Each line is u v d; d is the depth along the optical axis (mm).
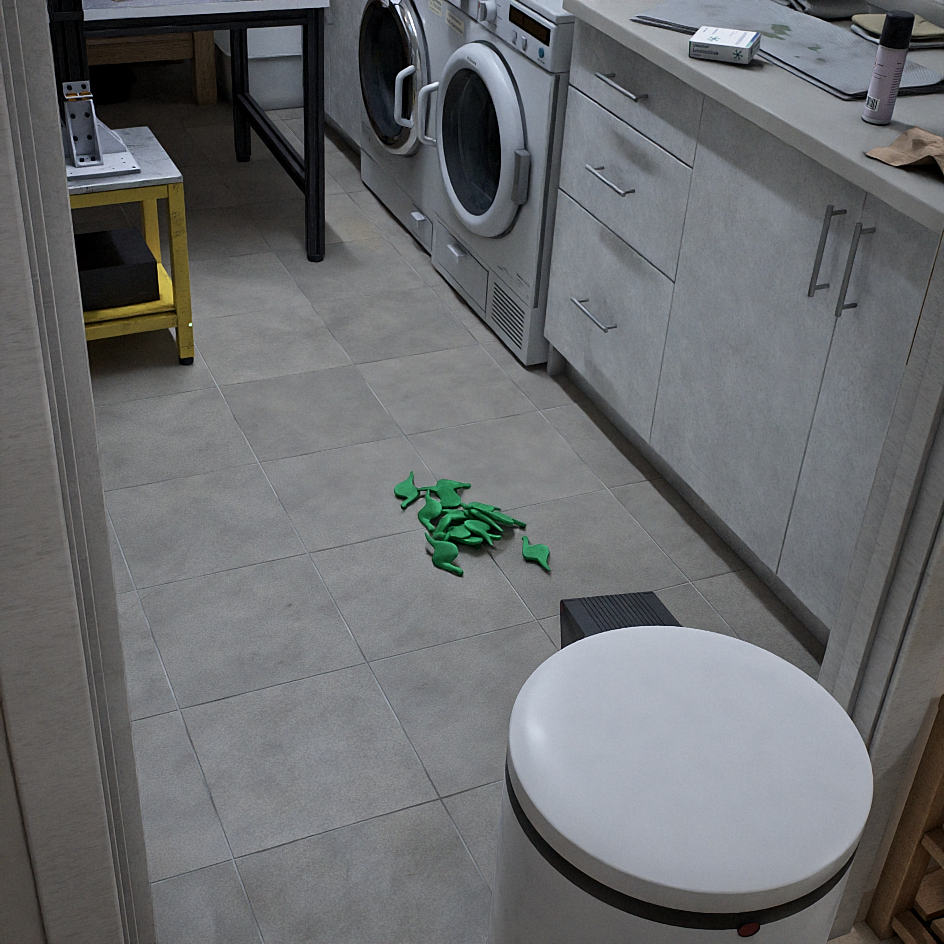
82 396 1105
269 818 2046
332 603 2474
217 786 2093
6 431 955
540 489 2819
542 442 2972
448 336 3355
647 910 1157
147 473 2787
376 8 3629
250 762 2138
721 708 1297
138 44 4466
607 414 3067
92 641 1147
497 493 2798
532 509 2757
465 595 2515
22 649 1064
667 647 1371
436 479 2829
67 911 1246
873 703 1656
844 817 1201
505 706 2276
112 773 1239
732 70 2335
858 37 2473
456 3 3126
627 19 2567
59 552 1028
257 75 4541
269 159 4268
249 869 1964
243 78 4090
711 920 1151
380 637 2404
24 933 1258
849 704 1687
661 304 2642
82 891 1239
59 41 2788
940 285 1416
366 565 2573
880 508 1575
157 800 2063
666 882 1135
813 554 2328
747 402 2429
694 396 2592
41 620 1056
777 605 2542
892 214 1987
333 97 4259
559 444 2969
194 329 3312
